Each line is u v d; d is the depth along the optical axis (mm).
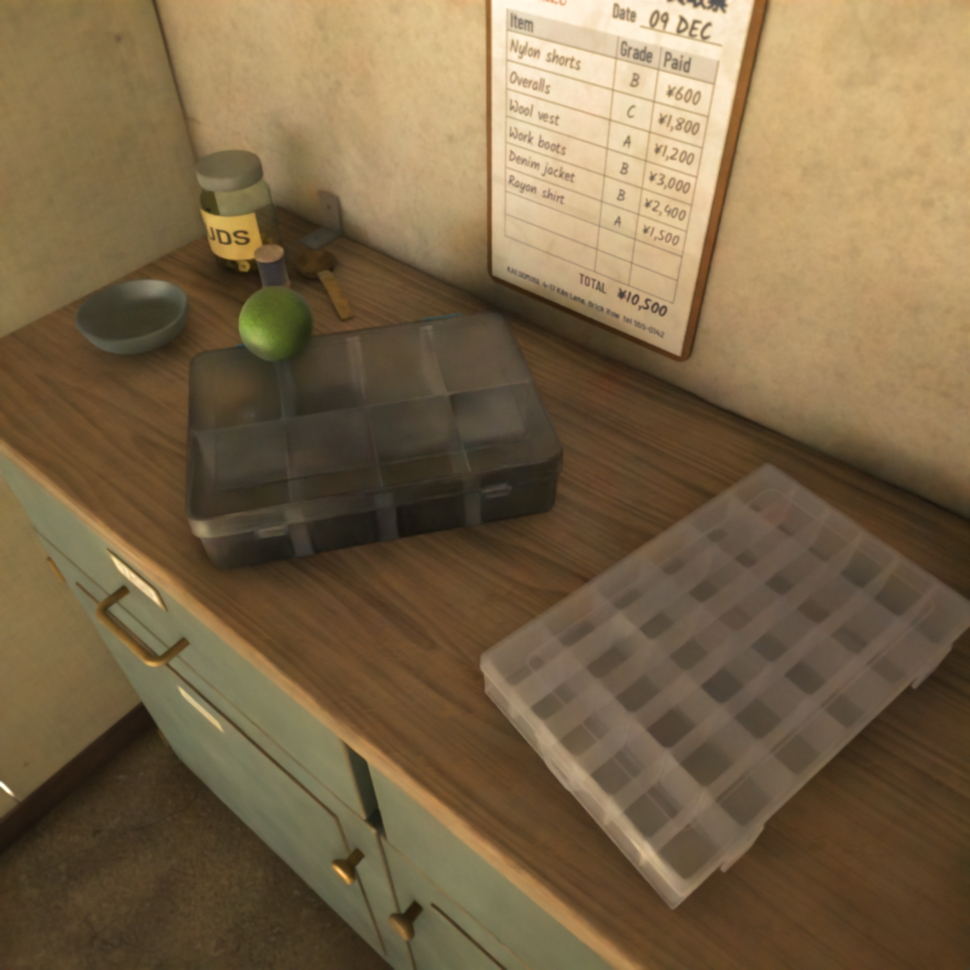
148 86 934
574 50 606
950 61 467
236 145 963
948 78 473
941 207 515
